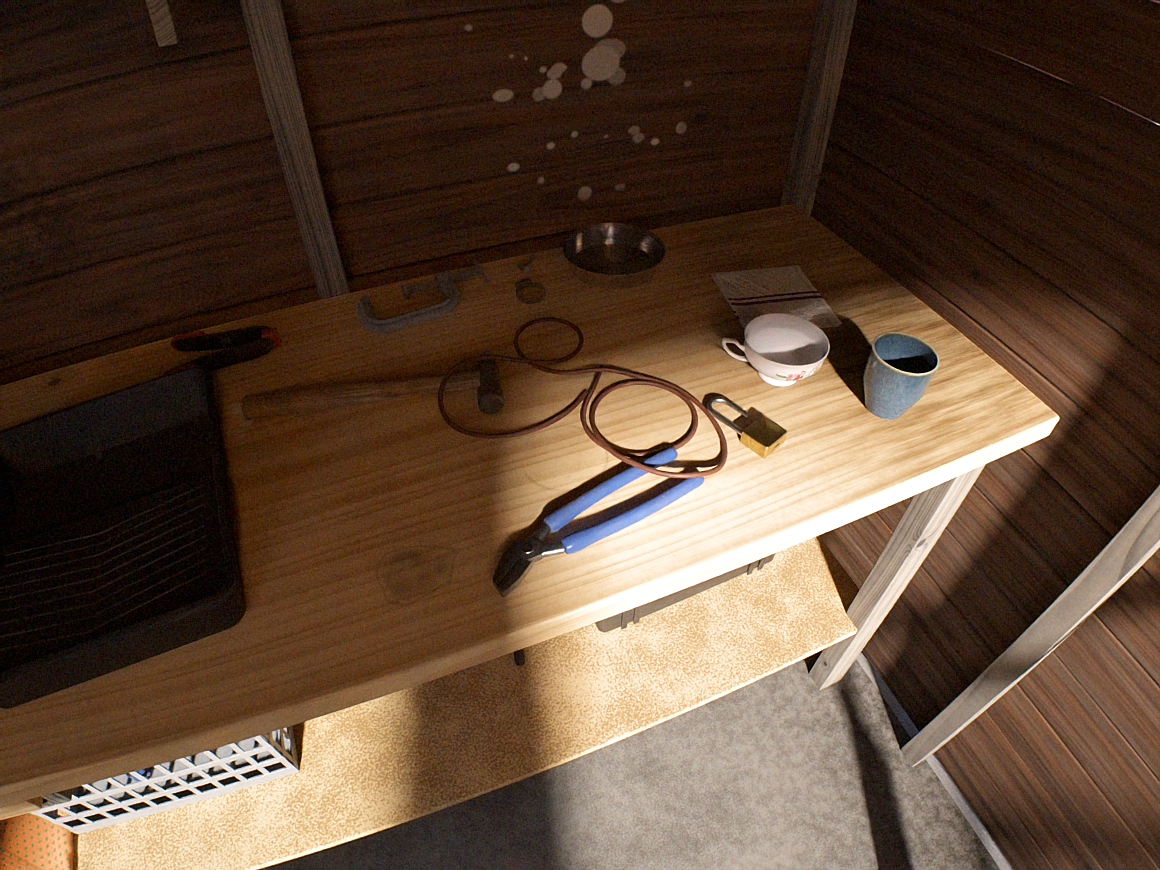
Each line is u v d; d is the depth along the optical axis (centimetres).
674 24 90.0
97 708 49.0
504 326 87.8
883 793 120.8
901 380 69.7
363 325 85.9
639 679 111.6
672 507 66.3
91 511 63.8
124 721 48.5
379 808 94.9
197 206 80.7
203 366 71.6
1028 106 73.2
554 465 70.2
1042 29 67.8
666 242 104.3
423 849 113.5
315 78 76.7
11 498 63.0
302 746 101.2
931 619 116.2
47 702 48.8
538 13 82.1
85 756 46.0
